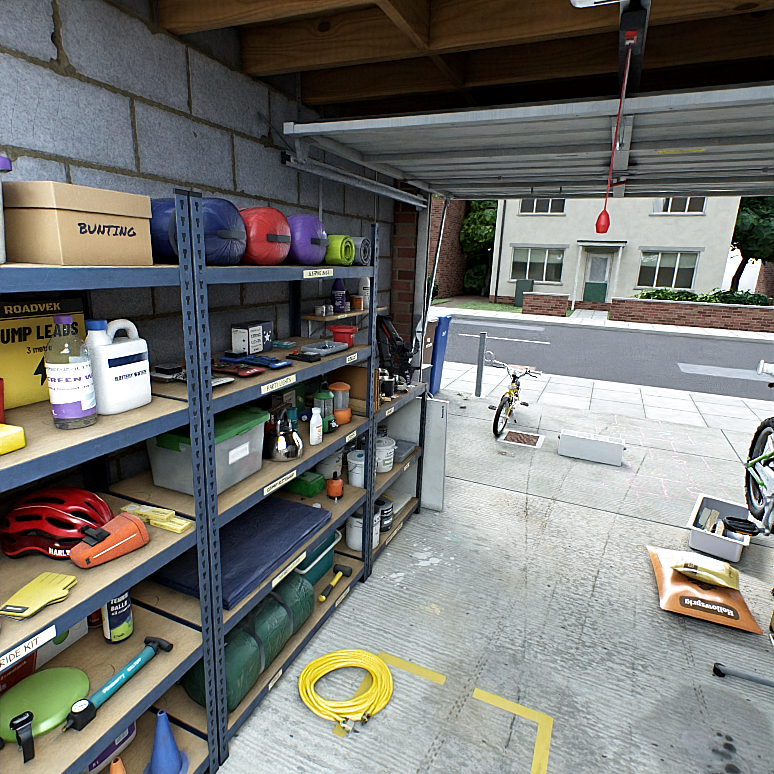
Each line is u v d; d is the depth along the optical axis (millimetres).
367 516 2531
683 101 1343
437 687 2003
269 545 1931
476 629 2322
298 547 1983
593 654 2207
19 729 1120
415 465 3357
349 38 1784
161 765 1503
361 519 2673
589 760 1743
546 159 2300
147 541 1310
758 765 1759
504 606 2483
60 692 1294
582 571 2793
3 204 1042
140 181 1603
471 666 2112
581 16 1493
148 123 1603
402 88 2135
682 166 2357
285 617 1988
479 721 1866
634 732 1854
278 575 1836
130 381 1256
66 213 1018
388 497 3165
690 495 3783
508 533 3145
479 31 1611
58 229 1008
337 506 2334
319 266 1837
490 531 3159
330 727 1819
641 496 3730
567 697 1985
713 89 1335
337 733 1797
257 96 2039
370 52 1765
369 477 2484
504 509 3446
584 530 3221
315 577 2420
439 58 1759
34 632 1020
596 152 1941
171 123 1681
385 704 1905
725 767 1745
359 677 2034
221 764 1670
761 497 1781
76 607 1097
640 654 2221
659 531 3250
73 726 1224
